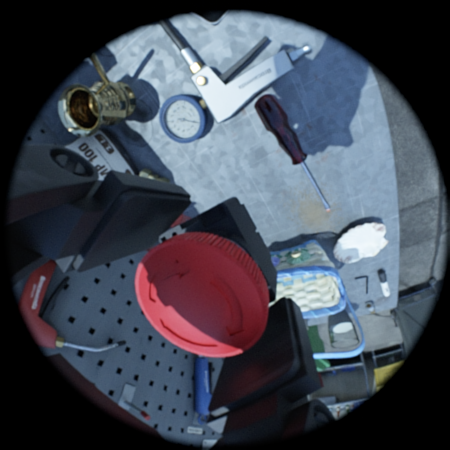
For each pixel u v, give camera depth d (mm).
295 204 372
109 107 230
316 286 445
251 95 243
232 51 229
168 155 337
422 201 1179
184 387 385
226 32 214
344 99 248
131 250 69
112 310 324
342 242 404
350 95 243
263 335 60
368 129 268
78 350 252
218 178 355
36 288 217
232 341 52
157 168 355
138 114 294
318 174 328
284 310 63
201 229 74
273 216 396
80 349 255
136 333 346
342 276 494
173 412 354
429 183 1088
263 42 205
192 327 52
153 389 326
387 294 502
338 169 317
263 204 380
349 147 291
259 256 77
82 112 235
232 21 203
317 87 245
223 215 73
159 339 384
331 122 272
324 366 1293
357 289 525
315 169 323
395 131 943
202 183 366
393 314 2053
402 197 1192
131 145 331
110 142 302
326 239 419
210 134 306
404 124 905
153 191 52
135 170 345
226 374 56
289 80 244
